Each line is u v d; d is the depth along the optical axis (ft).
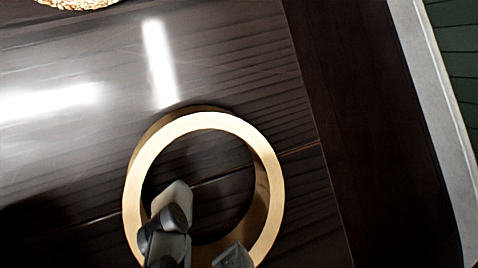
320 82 3.874
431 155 3.958
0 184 0.550
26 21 0.610
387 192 3.760
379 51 4.104
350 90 3.926
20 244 0.540
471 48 3.296
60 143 0.580
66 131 0.586
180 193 0.446
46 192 0.561
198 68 0.653
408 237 3.701
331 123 3.799
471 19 3.237
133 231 0.504
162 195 0.455
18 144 0.567
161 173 0.601
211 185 0.613
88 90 0.606
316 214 0.639
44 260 0.540
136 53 0.636
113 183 0.583
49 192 0.562
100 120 0.600
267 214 0.548
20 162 0.563
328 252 0.629
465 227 3.721
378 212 3.694
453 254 3.760
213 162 0.622
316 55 3.933
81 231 0.559
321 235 0.633
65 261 0.546
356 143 3.808
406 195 3.796
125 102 0.614
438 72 3.725
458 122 3.601
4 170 0.556
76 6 0.584
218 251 0.563
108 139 0.596
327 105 3.834
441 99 3.749
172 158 0.610
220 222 0.603
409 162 3.885
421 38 3.853
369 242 3.607
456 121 3.624
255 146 0.565
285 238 0.619
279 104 0.669
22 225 0.545
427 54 3.815
